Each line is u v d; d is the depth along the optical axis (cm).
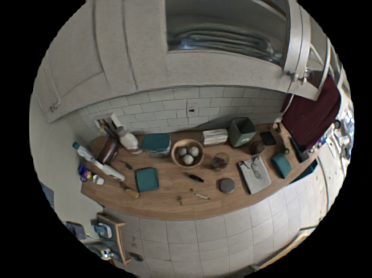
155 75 17.2
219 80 19.4
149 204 41.7
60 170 27.9
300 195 70.4
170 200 44.7
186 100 59.5
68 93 12.7
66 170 38.0
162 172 57.1
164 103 59.3
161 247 52.0
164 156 65.3
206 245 57.4
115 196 40.7
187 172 57.5
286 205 71.9
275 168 52.5
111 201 37.3
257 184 46.7
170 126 75.1
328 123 17.5
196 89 54.5
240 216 85.6
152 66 15.8
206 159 63.6
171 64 16.1
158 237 65.3
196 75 18.3
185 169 58.9
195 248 54.2
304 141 41.3
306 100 37.6
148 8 7.0
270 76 18.2
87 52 9.0
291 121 56.1
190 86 52.8
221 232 71.7
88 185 39.2
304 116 41.1
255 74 18.2
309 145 35.7
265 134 74.4
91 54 10.0
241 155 64.0
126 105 56.0
